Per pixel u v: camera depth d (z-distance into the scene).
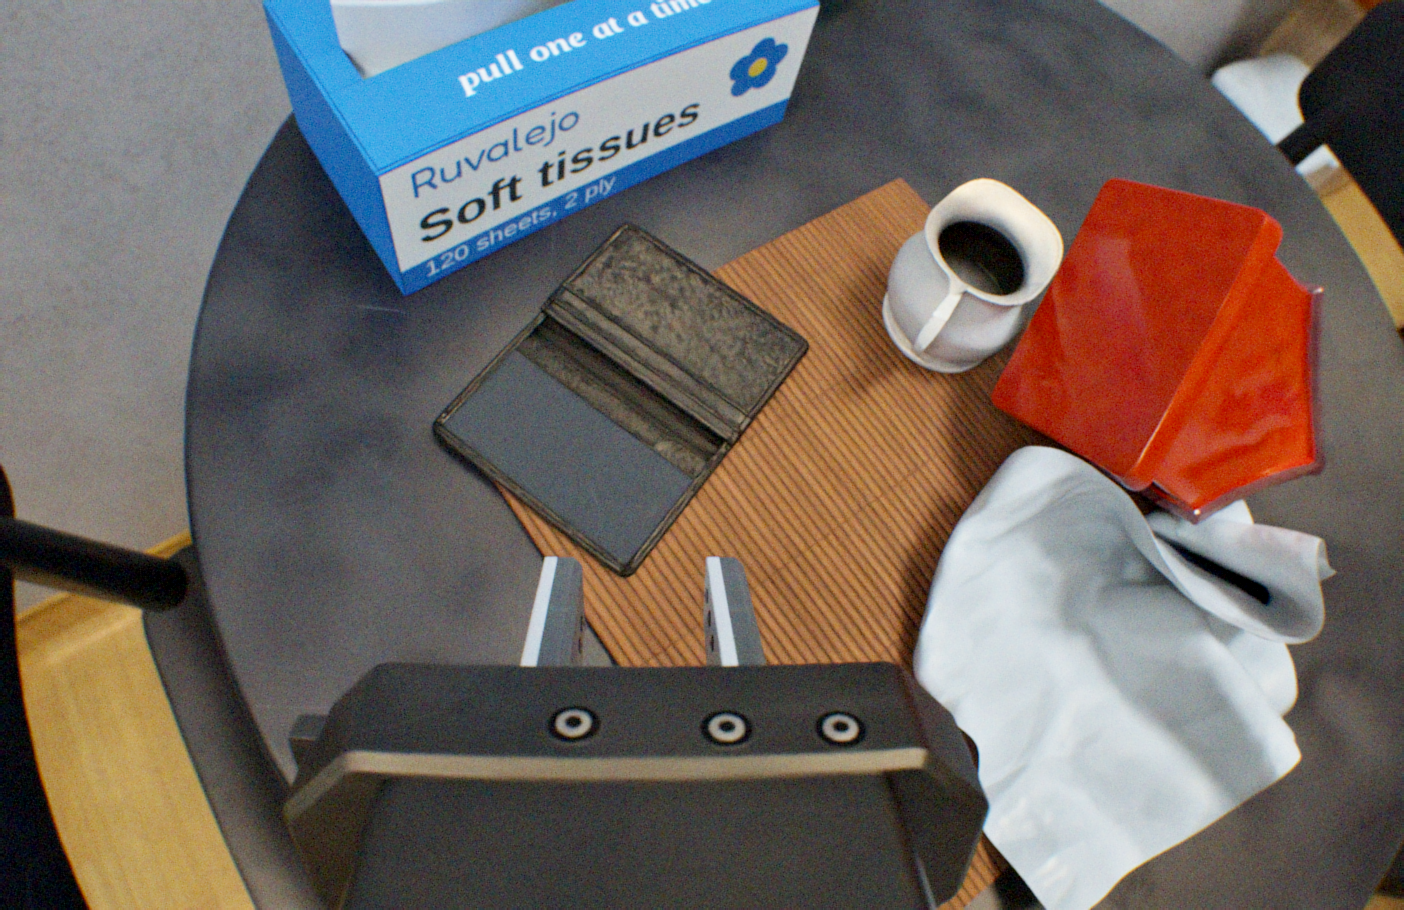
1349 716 0.347
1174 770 0.291
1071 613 0.337
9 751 0.346
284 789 0.523
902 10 0.488
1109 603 0.324
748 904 0.104
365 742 0.124
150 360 0.638
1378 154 0.714
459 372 0.344
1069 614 0.336
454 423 0.328
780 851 0.113
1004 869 0.298
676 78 0.344
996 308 0.337
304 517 0.309
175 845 0.856
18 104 0.389
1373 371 0.443
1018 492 0.304
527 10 0.330
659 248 0.368
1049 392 0.317
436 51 0.310
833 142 0.429
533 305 0.361
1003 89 0.473
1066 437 0.303
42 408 0.600
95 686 0.906
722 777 0.125
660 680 0.141
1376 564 0.386
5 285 0.483
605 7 0.334
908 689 0.142
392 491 0.319
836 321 0.378
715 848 0.113
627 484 0.330
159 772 0.884
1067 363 0.313
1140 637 0.308
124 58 0.411
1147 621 0.307
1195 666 0.287
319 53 0.302
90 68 0.402
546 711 0.133
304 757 0.136
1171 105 0.504
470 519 0.320
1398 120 0.683
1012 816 0.299
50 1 0.354
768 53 0.368
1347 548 0.386
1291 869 0.313
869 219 0.406
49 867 0.332
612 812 0.118
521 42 0.318
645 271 0.362
